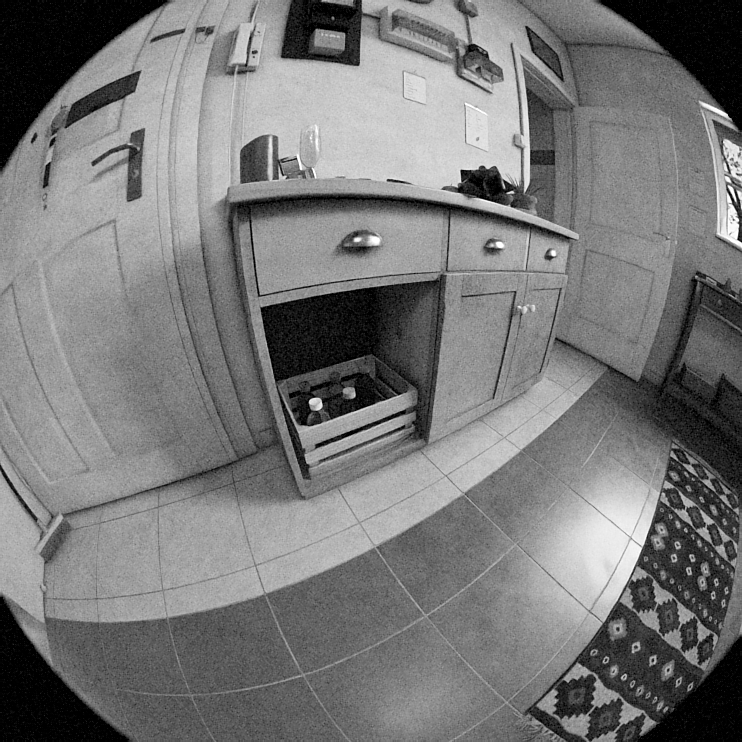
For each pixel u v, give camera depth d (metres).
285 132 0.500
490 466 0.886
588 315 1.607
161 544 0.550
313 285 0.477
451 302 0.647
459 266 0.629
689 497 0.546
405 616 0.480
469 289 0.660
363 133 0.604
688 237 0.749
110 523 0.537
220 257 0.602
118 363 0.514
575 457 0.880
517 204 0.880
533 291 0.848
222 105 0.355
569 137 1.093
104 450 0.552
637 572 0.418
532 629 0.399
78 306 0.370
